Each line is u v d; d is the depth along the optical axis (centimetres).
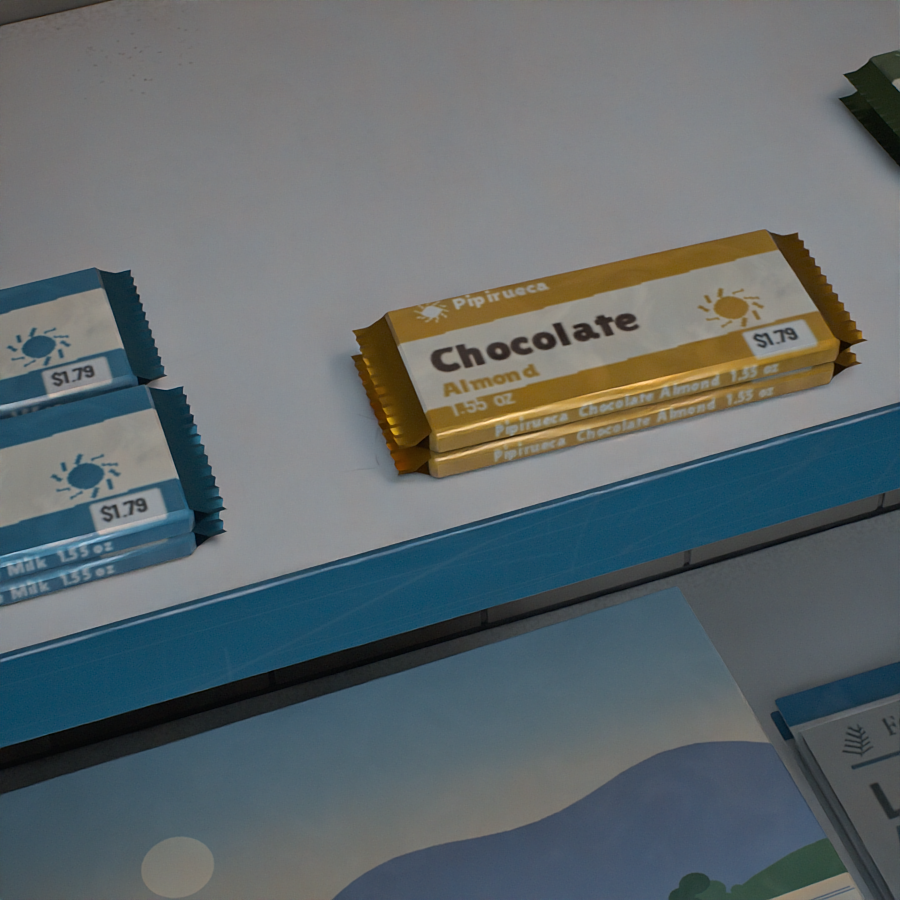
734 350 62.8
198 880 82.9
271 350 66.3
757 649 109.5
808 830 83.4
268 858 83.5
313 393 64.9
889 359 64.9
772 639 109.9
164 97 75.9
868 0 78.4
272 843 84.0
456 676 89.5
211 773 86.5
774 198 70.5
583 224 70.0
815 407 63.6
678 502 62.3
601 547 62.5
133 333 66.3
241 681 107.8
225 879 82.9
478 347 63.3
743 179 71.3
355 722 88.1
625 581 112.5
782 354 62.7
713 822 83.9
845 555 113.7
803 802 84.3
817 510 64.6
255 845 84.0
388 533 60.7
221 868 83.3
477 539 60.5
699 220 69.9
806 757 103.5
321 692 108.7
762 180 71.2
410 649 110.4
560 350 63.1
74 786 86.3
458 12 78.9
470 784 85.6
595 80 75.5
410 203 71.1
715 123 73.5
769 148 72.4
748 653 109.3
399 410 62.3
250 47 77.9
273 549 60.5
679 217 70.0
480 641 110.6
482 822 84.3
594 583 111.8
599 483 61.8
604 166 72.1
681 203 70.5
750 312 63.9
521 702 88.4
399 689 89.2
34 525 59.0
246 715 107.9
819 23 77.5
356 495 61.8
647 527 62.6
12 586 58.9
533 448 62.2
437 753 86.8
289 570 59.9
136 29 79.0
